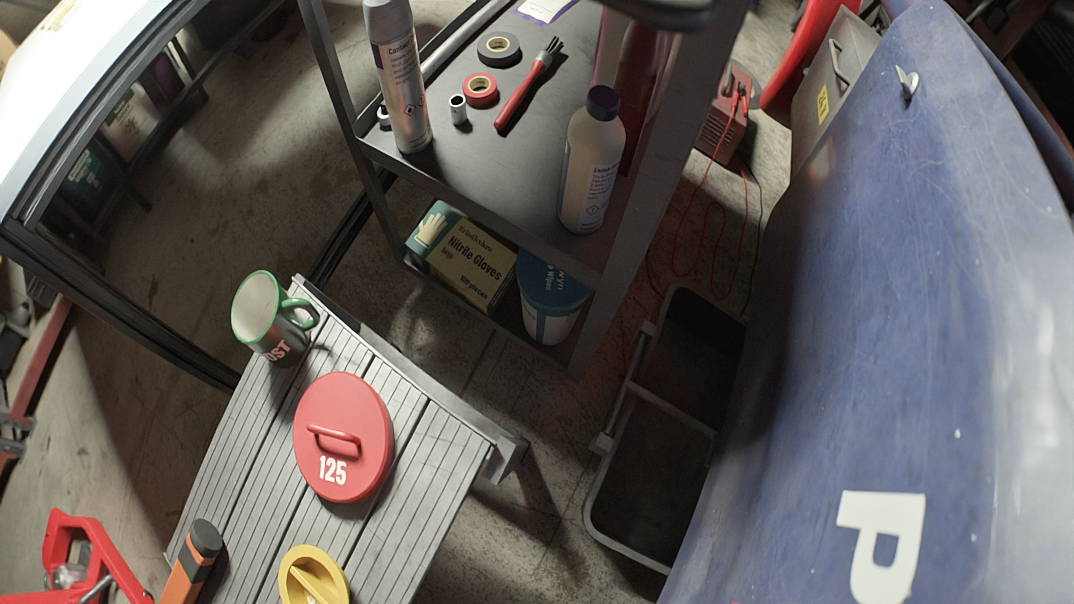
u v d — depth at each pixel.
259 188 1.172
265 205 1.144
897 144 0.217
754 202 1.218
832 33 0.582
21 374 0.648
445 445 0.434
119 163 1.069
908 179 0.195
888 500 0.133
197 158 1.243
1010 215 0.093
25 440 0.655
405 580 0.371
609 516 0.781
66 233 0.929
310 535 0.377
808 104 0.675
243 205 1.145
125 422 0.802
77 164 0.819
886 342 0.187
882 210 0.229
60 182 0.198
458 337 1.005
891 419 0.157
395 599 0.360
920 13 0.194
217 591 0.322
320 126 1.279
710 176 1.244
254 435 0.415
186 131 1.318
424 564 0.380
